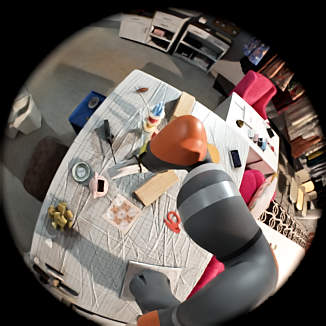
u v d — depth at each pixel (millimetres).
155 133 688
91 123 757
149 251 736
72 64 1677
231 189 260
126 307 620
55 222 600
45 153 837
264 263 179
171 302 460
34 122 1248
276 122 2723
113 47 1936
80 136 729
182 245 791
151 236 754
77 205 674
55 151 865
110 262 667
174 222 800
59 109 1555
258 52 1137
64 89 1602
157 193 710
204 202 251
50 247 576
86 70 1736
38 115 1320
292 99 1556
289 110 1964
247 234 222
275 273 157
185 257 783
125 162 445
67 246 614
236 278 162
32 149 1377
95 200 706
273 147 1442
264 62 1355
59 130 1530
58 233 612
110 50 1908
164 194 810
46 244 571
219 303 132
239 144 1027
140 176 790
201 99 2188
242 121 1280
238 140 1031
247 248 213
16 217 1149
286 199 2544
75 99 1638
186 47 2130
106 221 704
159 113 677
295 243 2606
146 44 2092
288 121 2120
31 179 774
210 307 133
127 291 642
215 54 1973
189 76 2225
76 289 560
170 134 368
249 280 149
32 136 1391
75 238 638
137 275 672
